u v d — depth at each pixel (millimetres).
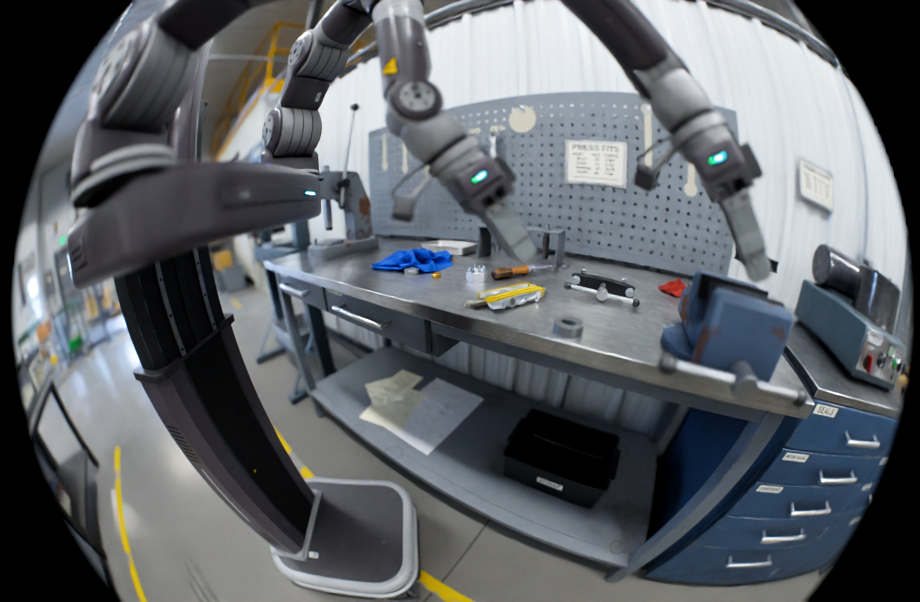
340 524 612
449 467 908
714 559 316
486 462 929
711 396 265
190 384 299
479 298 508
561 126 790
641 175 244
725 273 631
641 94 189
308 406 1429
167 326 263
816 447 154
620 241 823
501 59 830
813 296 315
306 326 1941
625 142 692
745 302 176
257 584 440
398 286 619
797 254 447
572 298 545
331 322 2275
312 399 1291
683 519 352
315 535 557
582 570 612
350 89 1318
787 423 230
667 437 952
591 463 875
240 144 2862
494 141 916
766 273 144
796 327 364
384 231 1437
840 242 271
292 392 1530
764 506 233
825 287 277
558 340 382
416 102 236
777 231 491
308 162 448
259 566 516
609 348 354
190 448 284
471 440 1034
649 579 493
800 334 328
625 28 129
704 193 600
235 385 429
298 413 1362
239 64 2612
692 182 612
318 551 510
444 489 818
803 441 182
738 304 180
